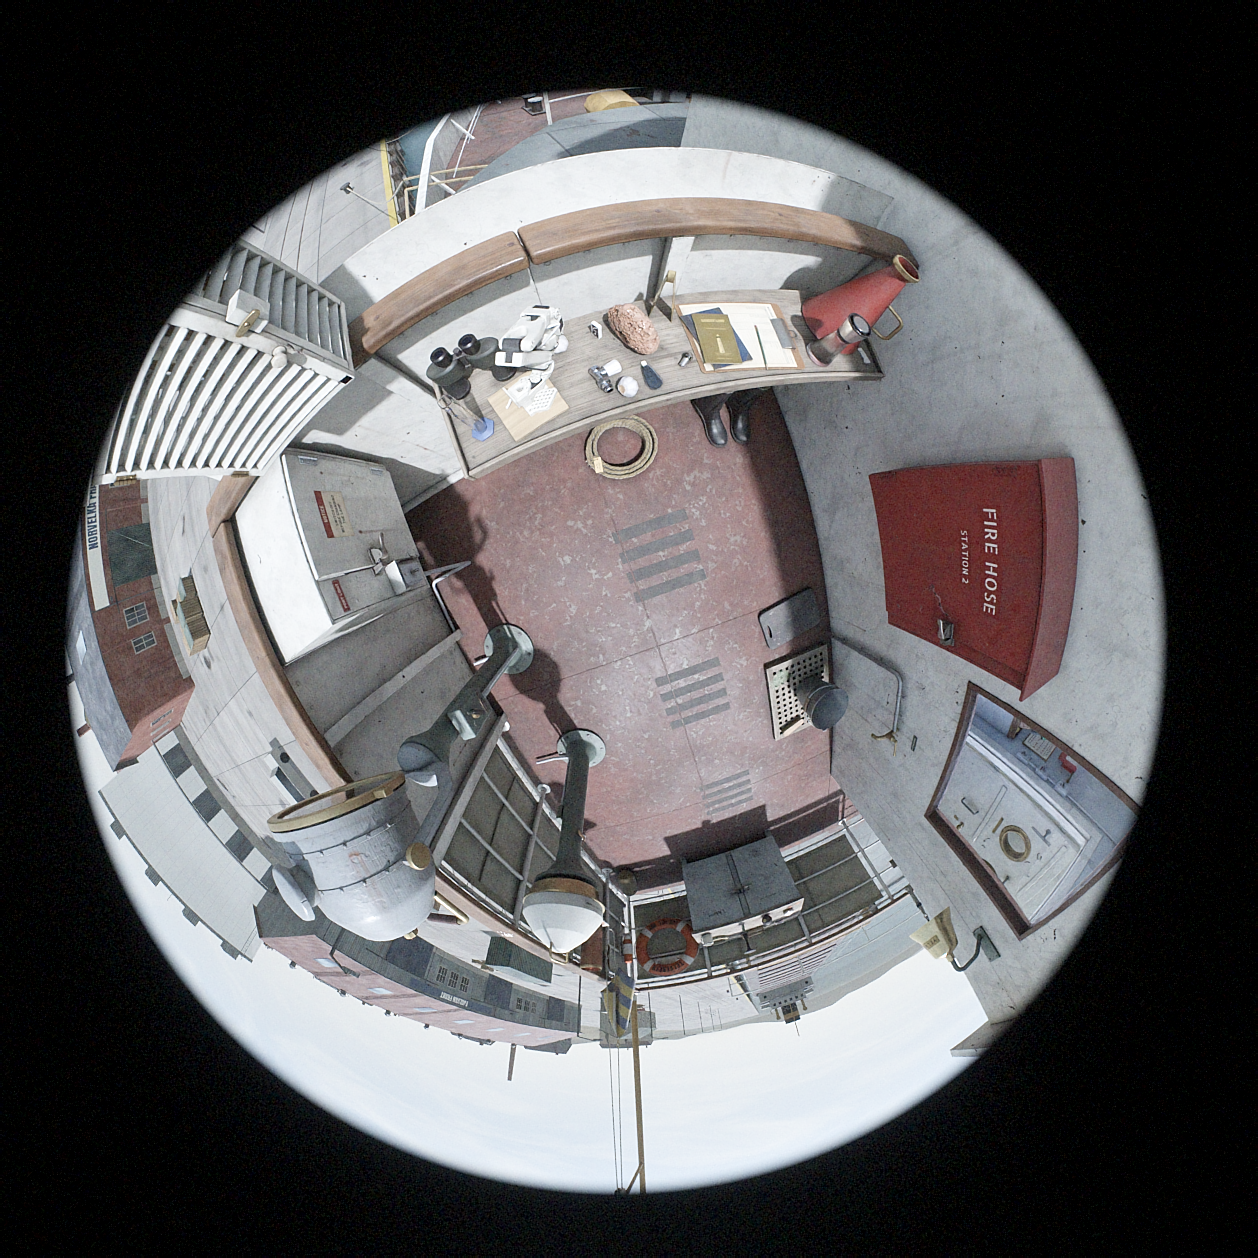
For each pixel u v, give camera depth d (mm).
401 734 1052
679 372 568
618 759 1991
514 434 607
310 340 184
